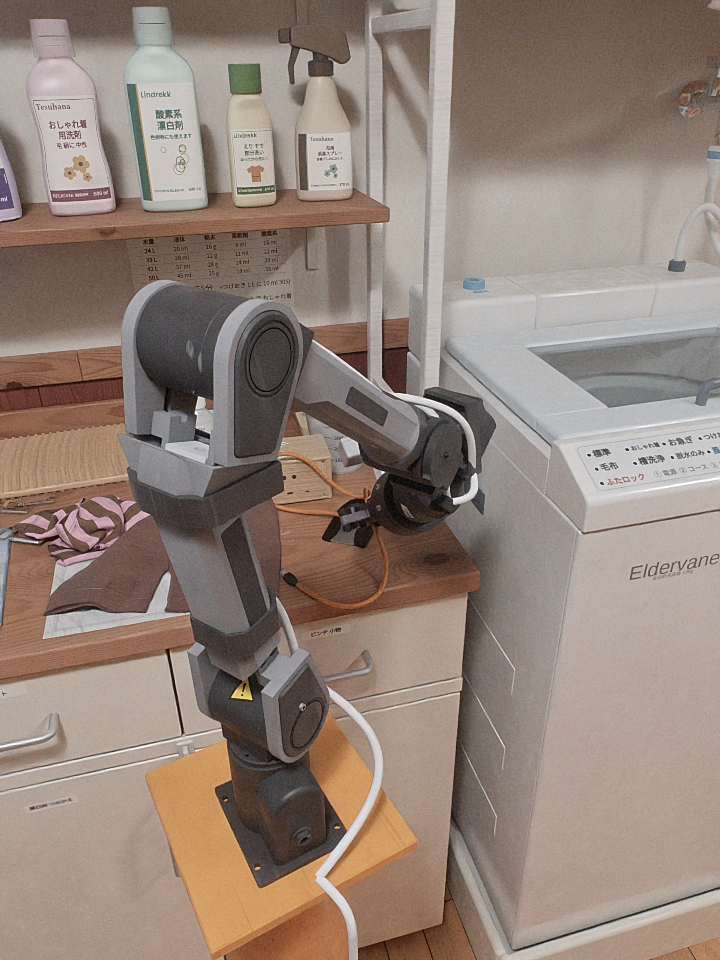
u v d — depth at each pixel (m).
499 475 0.991
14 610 0.856
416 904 1.247
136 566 0.909
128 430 0.429
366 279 1.290
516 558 0.976
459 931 1.362
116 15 1.017
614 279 1.250
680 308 1.258
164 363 0.399
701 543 0.862
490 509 1.038
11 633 0.821
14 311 1.164
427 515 0.701
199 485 0.397
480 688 1.181
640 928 1.242
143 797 0.955
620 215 1.359
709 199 1.280
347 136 1.039
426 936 1.355
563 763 1.000
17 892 0.978
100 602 0.840
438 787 1.109
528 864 1.100
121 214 1.004
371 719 0.999
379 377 1.305
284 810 0.544
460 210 1.275
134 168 1.112
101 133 1.079
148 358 0.405
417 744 1.049
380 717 1.001
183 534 0.424
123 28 1.026
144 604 0.853
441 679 0.997
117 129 1.082
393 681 0.975
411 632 0.941
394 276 1.301
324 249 1.246
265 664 0.512
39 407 1.239
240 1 1.047
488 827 1.240
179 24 1.041
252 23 1.063
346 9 1.086
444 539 0.970
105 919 1.052
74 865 0.982
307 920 0.615
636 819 1.119
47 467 1.129
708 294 1.259
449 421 0.693
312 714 0.545
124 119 1.078
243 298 0.392
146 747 0.915
